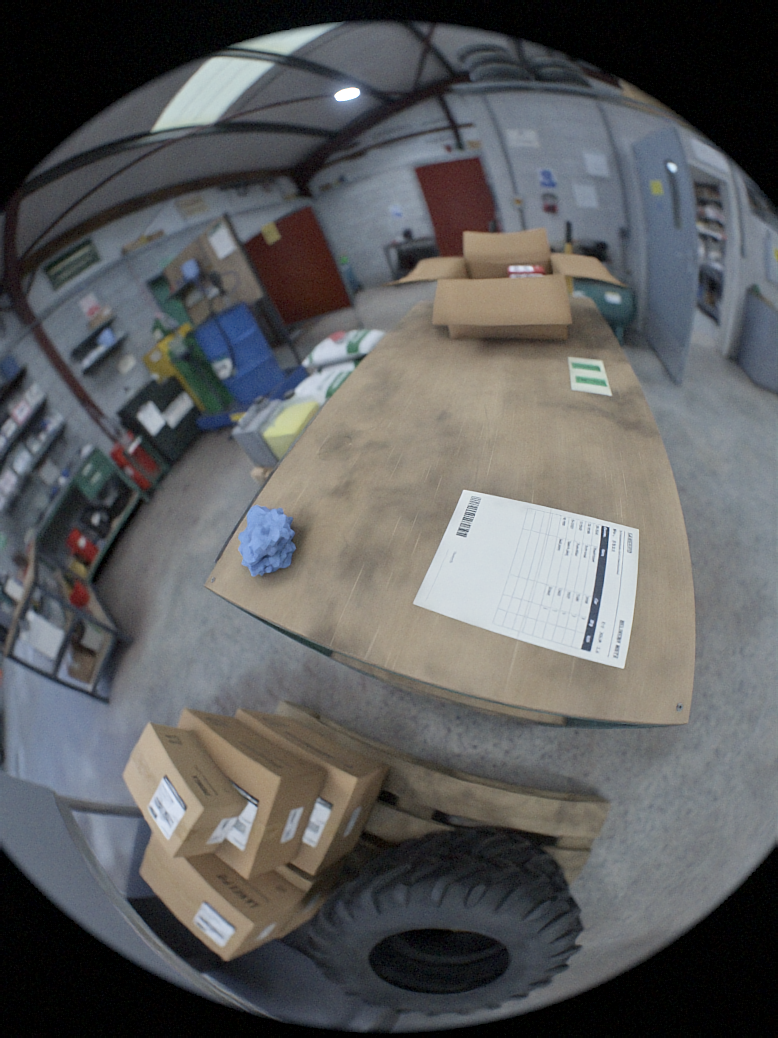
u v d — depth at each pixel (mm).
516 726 839
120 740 1133
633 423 333
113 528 2362
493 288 456
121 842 645
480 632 257
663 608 203
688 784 421
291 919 308
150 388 2416
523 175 1231
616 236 1326
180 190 1853
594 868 391
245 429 1627
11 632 723
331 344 1890
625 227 1195
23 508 1603
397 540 342
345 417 531
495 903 230
